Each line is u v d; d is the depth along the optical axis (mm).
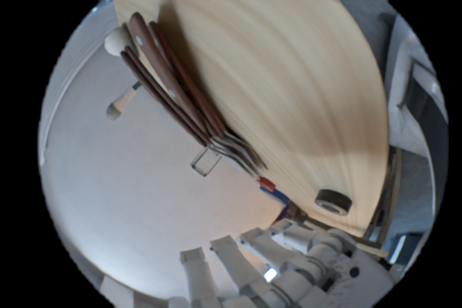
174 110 135
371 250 171
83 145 223
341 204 114
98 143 279
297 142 109
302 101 70
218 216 546
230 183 576
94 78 216
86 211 187
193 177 497
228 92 113
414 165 284
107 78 268
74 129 177
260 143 167
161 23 61
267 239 55
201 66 100
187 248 459
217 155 397
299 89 64
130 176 363
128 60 68
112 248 230
